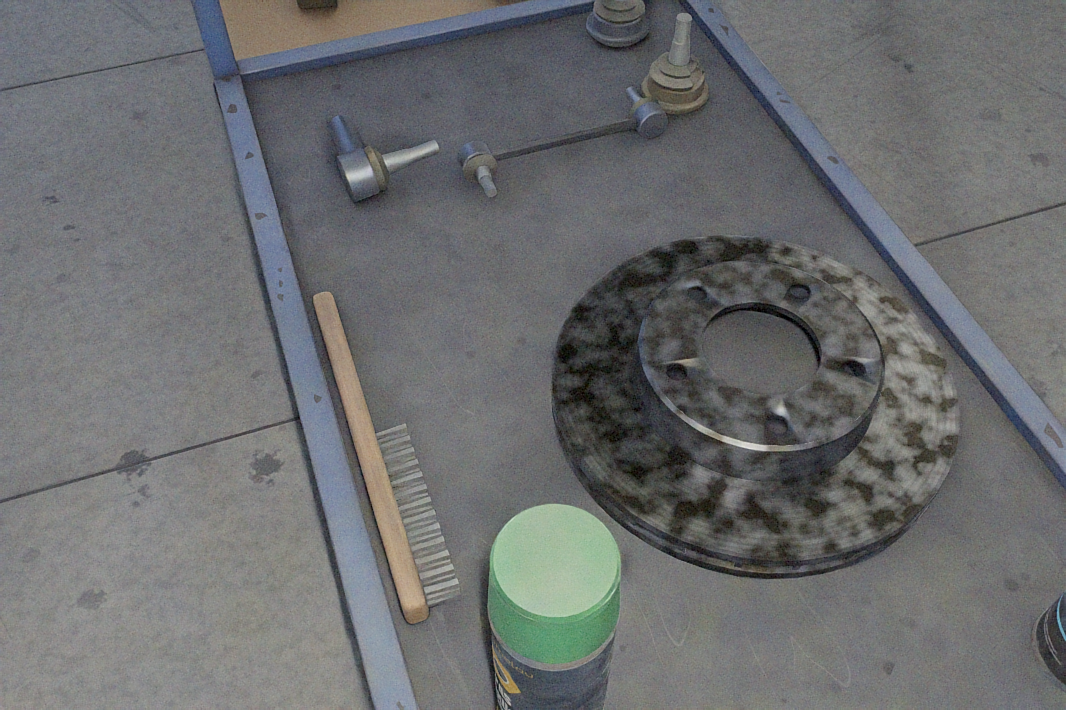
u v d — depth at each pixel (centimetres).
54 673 76.0
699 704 61.0
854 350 70.2
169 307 99.0
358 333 79.3
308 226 86.9
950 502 69.7
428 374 76.8
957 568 66.6
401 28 103.2
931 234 105.2
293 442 89.1
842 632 63.8
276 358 95.0
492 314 80.5
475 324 79.9
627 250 85.0
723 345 78.5
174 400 92.0
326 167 91.6
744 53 100.4
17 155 113.4
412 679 62.0
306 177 90.8
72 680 75.7
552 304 81.2
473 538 68.1
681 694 61.4
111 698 74.8
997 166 111.8
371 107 97.1
